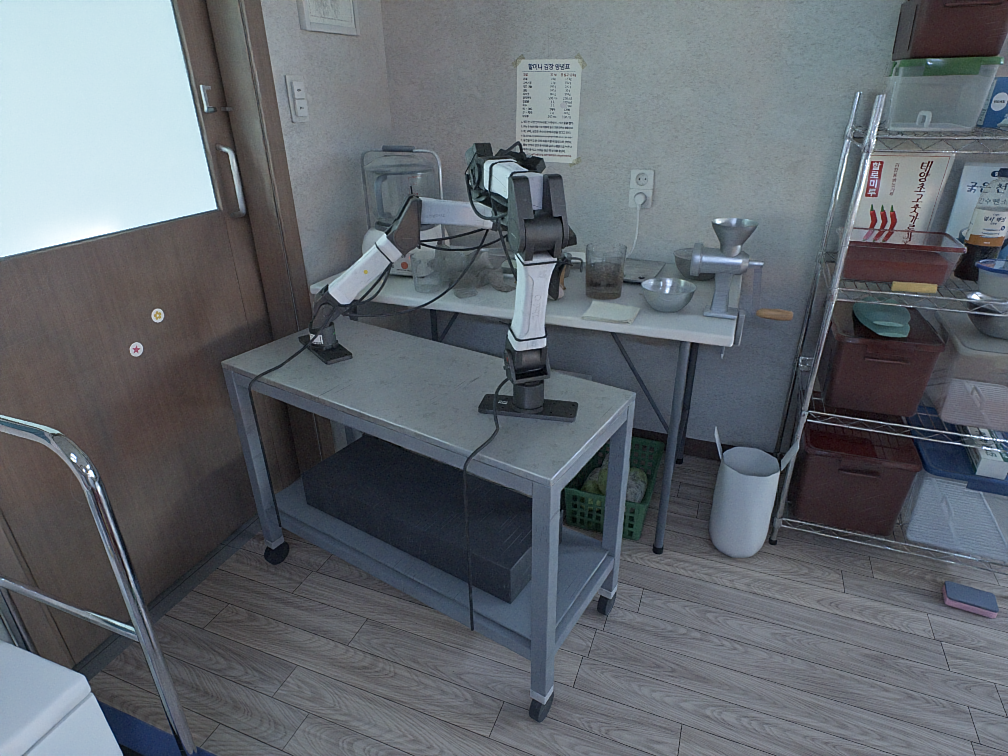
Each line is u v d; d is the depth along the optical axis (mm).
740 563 1725
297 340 1582
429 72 1991
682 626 1527
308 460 2051
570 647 1473
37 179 1213
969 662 1426
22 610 1179
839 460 1617
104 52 1296
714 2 1628
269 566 1735
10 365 1204
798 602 1594
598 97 1833
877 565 1713
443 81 1986
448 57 1948
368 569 1458
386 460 1650
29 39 1163
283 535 1855
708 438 2174
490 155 1246
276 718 1317
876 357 1509
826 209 1735
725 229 1383
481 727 1292
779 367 1974
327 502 1577
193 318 1595
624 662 1434
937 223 1652
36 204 1218
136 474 1508
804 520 1892
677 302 1489
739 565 1718
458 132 2040
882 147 1626
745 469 1765
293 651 1472
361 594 1635
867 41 1545
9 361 1201
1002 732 1273
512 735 1276
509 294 1678
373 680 1398
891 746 1248
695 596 1616
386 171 1677
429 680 1396
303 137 1718
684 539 1819
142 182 1421
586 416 1201
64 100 1237
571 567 1415
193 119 1522
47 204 1237
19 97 1162
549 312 1541
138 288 1435
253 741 1271
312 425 1970
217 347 1685
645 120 1812
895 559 1734
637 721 1301
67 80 1237
